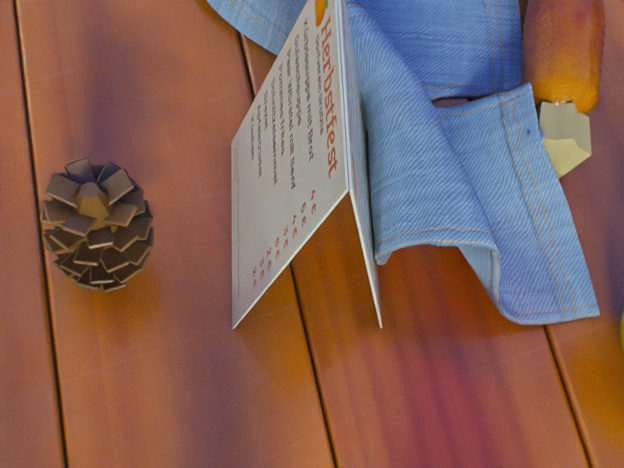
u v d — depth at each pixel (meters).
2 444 0.429
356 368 0.462
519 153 0.500
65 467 0.430
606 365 0.476
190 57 0.528
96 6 0.536
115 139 0.501
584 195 0.517
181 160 0.500
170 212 0.487
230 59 0.530
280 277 0.478
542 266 0.492
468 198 0.423
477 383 0.465
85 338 0.454
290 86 0.412
